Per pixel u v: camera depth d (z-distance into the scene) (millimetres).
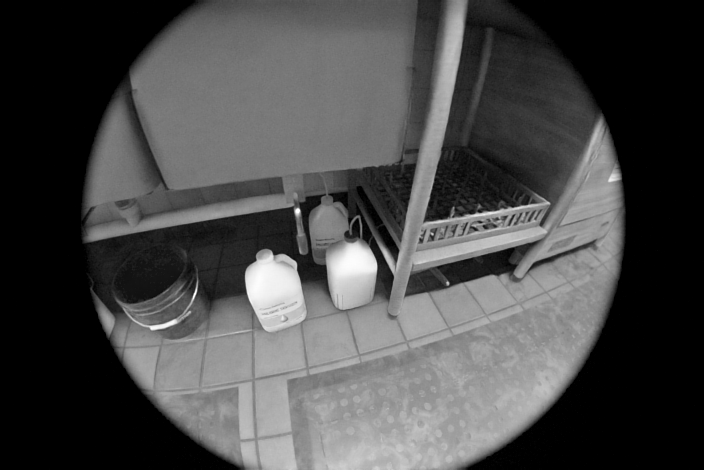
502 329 753
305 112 382
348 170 1035
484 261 1013
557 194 720
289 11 290
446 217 798
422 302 853
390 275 950
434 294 880
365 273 728
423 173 453
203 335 730
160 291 794
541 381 611
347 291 757
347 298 781
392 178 981
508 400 575
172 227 1068
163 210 1004
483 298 863
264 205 703
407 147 1151
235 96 338
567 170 671
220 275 933
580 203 690
